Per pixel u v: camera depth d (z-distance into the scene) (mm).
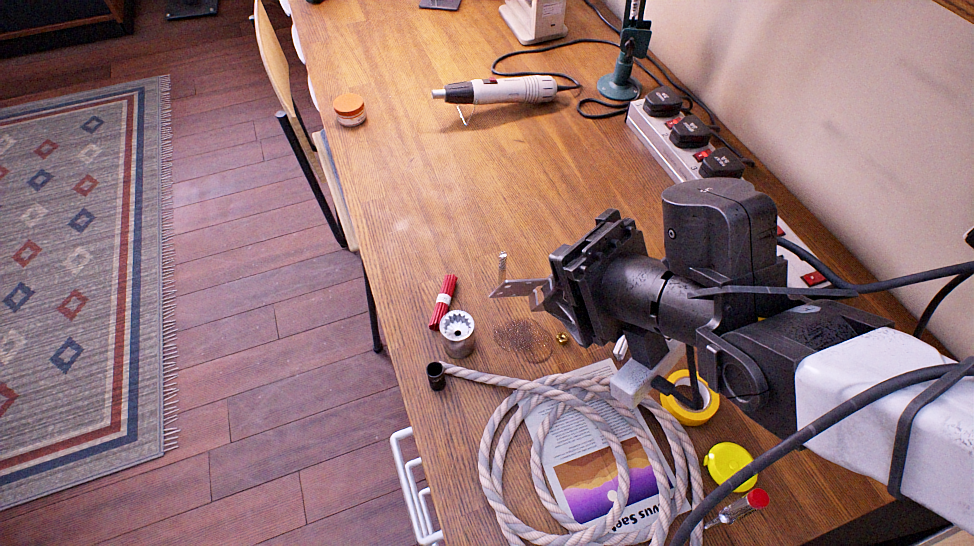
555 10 973
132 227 1732
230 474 1270
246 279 1608
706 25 854
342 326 1507
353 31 1060
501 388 608
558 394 577
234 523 1206
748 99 815
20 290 1590
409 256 723
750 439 570
